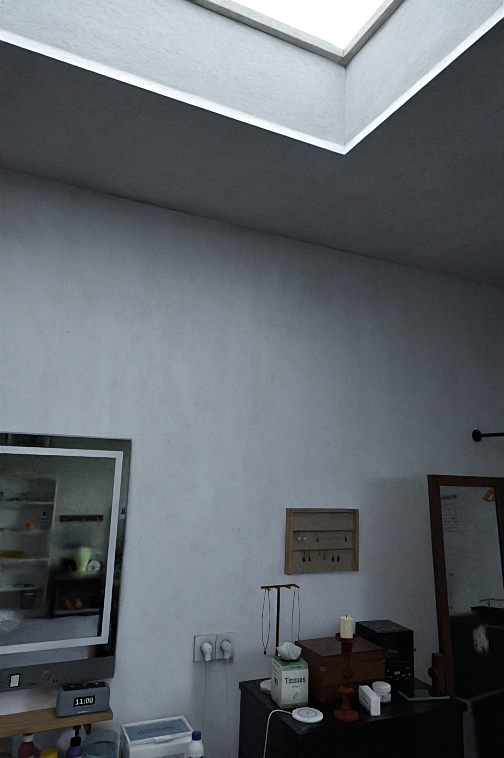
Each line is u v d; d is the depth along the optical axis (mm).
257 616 2041
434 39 1387
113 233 2002
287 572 2089
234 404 2116
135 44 1456
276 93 1631
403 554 2360
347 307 2410
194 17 1545
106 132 1645
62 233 1923
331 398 2310
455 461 2556
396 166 1767
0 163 1840
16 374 1798
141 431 1948
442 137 1610
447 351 2628
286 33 1646
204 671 1931
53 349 1858
